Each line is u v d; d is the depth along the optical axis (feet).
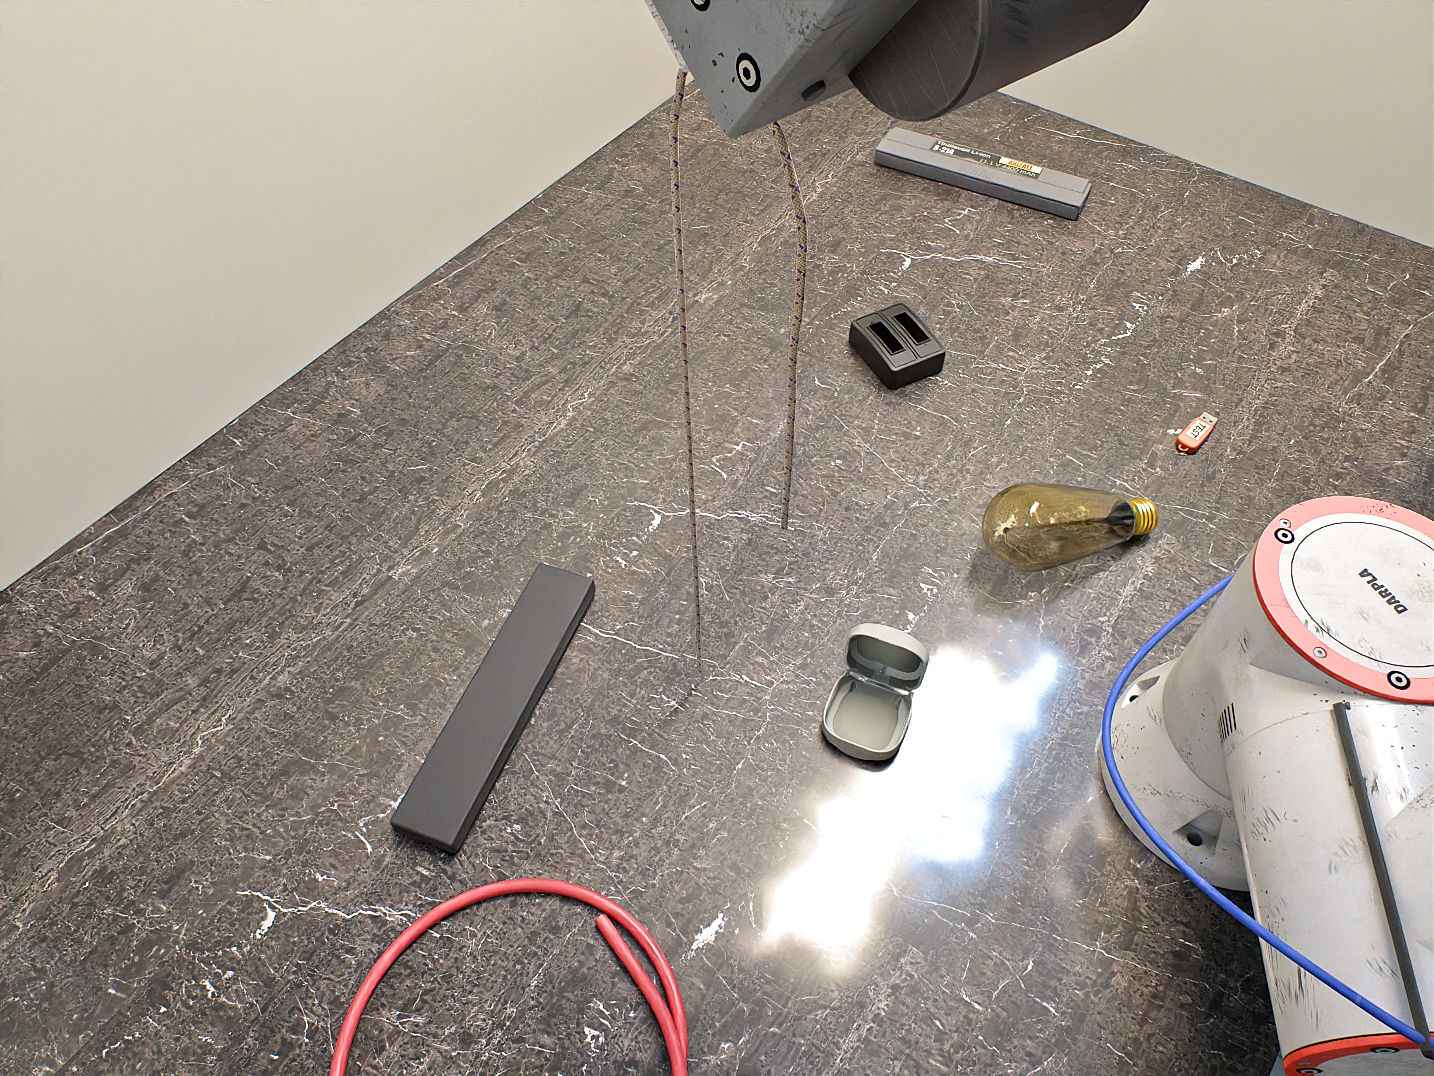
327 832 2.182
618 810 2.201
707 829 2.174
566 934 2.054
